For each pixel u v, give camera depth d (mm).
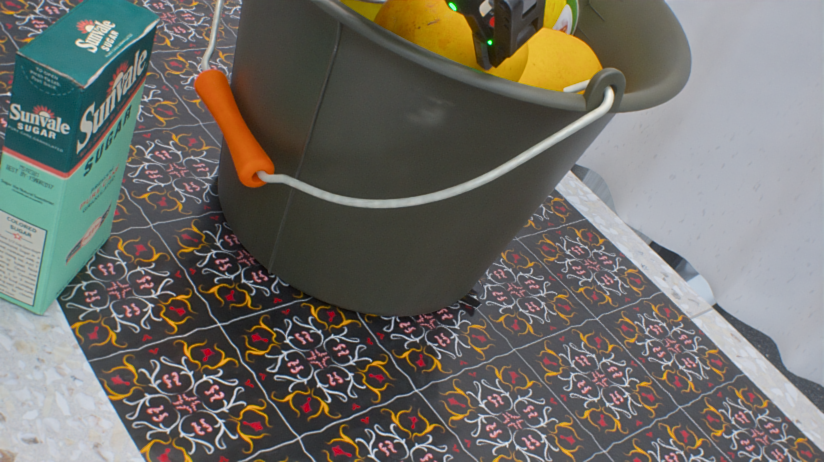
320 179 624
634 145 937
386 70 553
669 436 732
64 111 509
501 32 494
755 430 774
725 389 799
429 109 564
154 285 655
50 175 535
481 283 772
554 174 646
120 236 677
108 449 553
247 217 690
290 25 578
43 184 540
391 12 554
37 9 837
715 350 833
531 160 609
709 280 907
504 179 615
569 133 546
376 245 649
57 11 845
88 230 604
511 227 680
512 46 501
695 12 871
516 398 702
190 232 705
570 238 878
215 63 875
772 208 846
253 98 637
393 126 577
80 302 622
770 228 842
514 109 563
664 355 802
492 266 806
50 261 573
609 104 544
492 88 524
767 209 852
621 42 711
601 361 767
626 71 689
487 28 517
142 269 662
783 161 835
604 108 543
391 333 704
